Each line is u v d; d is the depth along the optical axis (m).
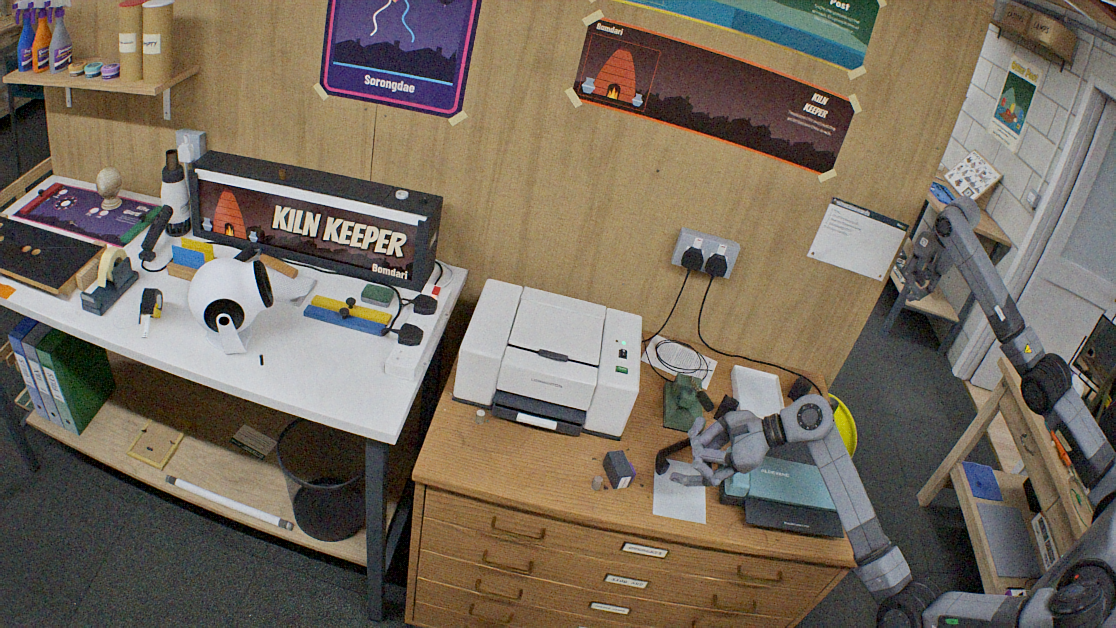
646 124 1.396
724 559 1.244
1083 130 2.369
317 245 1.546
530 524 1.258
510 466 1.258
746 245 1.521
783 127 1.338
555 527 1.252
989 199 3.314
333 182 1.500
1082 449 0.925
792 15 1.190
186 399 1.993
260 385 1.225
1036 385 1.027
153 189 1.693
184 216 1.544
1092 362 1.909
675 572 1.293
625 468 1.251
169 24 1.250
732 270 1.565
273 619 1.671
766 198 1.443
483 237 1.626
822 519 1.226
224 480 1.783
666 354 1.632
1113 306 2.795
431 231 1.496
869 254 1.469
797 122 1.324
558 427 1.329
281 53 1.412
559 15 1.285
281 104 1.491
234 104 1.505
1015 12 2.727
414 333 1.357
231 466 1.831
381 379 1.310
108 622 1.473
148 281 1.398
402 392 1.293
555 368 1.301
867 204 1.398
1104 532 0.678
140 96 1.519
